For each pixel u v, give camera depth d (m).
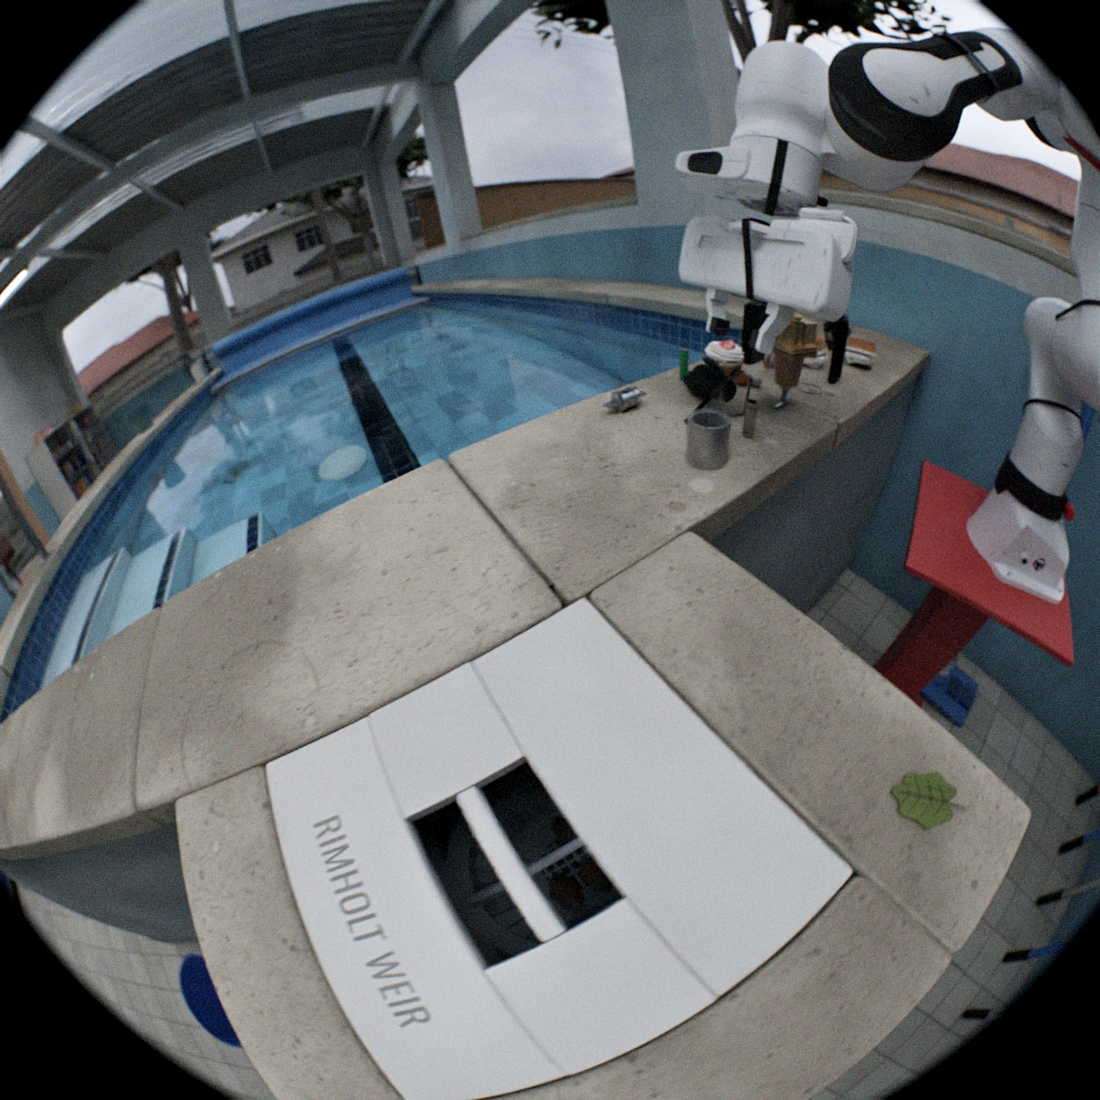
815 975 0.074
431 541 0.366
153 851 0.190
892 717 0.172
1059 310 0.163
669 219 1.208
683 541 0.321
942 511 0.449
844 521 0.832
